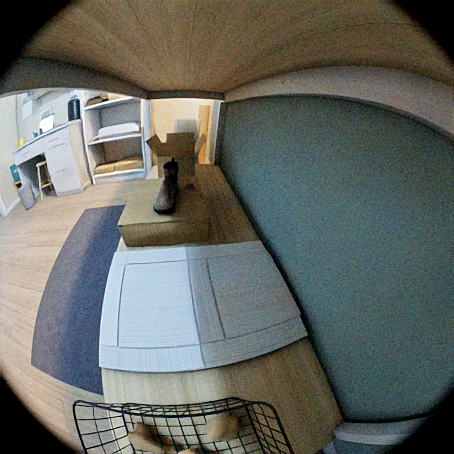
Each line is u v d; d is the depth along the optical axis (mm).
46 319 284
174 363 248
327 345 291
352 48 85
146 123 920
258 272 491
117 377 188
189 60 292
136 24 71
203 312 365
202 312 365
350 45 80
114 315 296
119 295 344
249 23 107
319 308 344
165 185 558
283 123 437
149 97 797
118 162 1347
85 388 171
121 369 197
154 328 304
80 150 993
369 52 70
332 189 304
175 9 61
